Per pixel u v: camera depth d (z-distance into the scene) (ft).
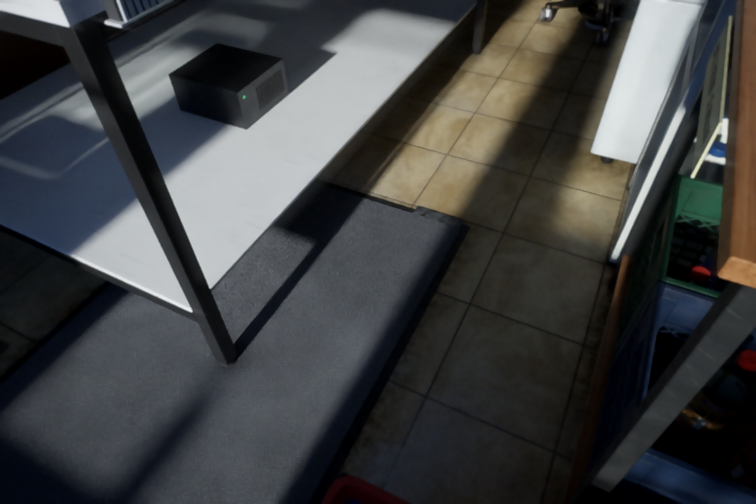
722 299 1.505
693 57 3.878
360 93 5.699
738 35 2.083
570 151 6.132
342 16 7.114
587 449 3.248
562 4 8.288
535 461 3.656
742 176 1.436
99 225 4.337
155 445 3.785
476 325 4.462
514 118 6.642
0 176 4.832
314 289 4.758
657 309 2.852
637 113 5.291
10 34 6.139
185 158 4.954
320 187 5.761
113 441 3.814
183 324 4.524
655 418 1.925
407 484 3.570
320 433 3.817
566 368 4.155
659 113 4.935
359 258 5.010
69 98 5.780
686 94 3.596
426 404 3.973
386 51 6.369
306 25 6.943
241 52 5.531
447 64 7.670
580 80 7.256
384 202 5.575
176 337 4.432
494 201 5.556
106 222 4.360
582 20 8.593
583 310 4.543
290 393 4.045
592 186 5.686
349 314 4.554
